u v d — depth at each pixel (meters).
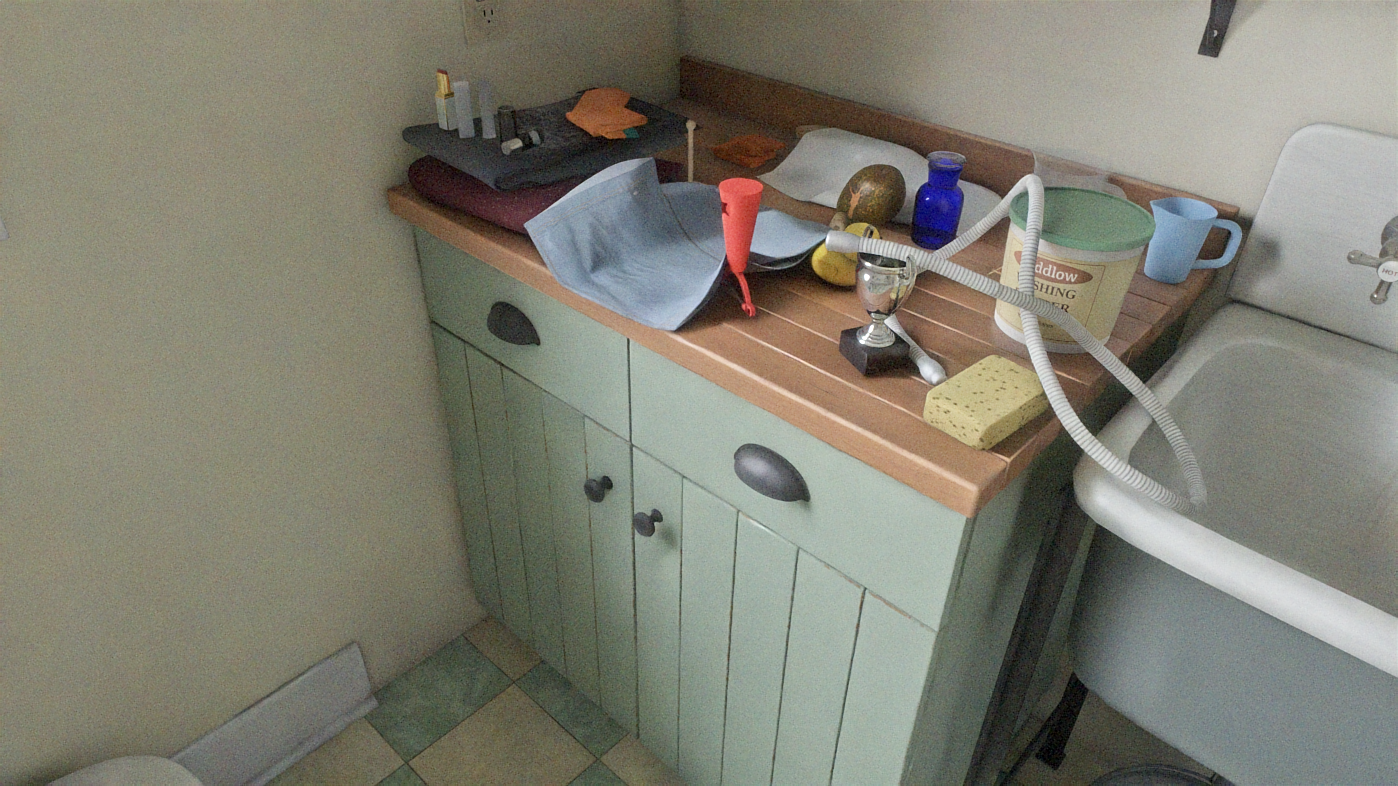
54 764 1.270
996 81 1.242
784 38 1.445
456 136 1.190
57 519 1.138
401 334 1.408
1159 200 1.070
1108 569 0.890
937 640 0.929
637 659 1.399
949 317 1.010
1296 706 0.802
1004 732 1.100
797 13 1.411
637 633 1.354
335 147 1.209
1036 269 0.917
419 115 1.280
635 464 1.170
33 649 1.183
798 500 0.965
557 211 1.070
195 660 1.372
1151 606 0.862
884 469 0.839
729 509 1.072
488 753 1.591
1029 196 0.913
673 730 1.404
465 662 1.747
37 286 1.019
